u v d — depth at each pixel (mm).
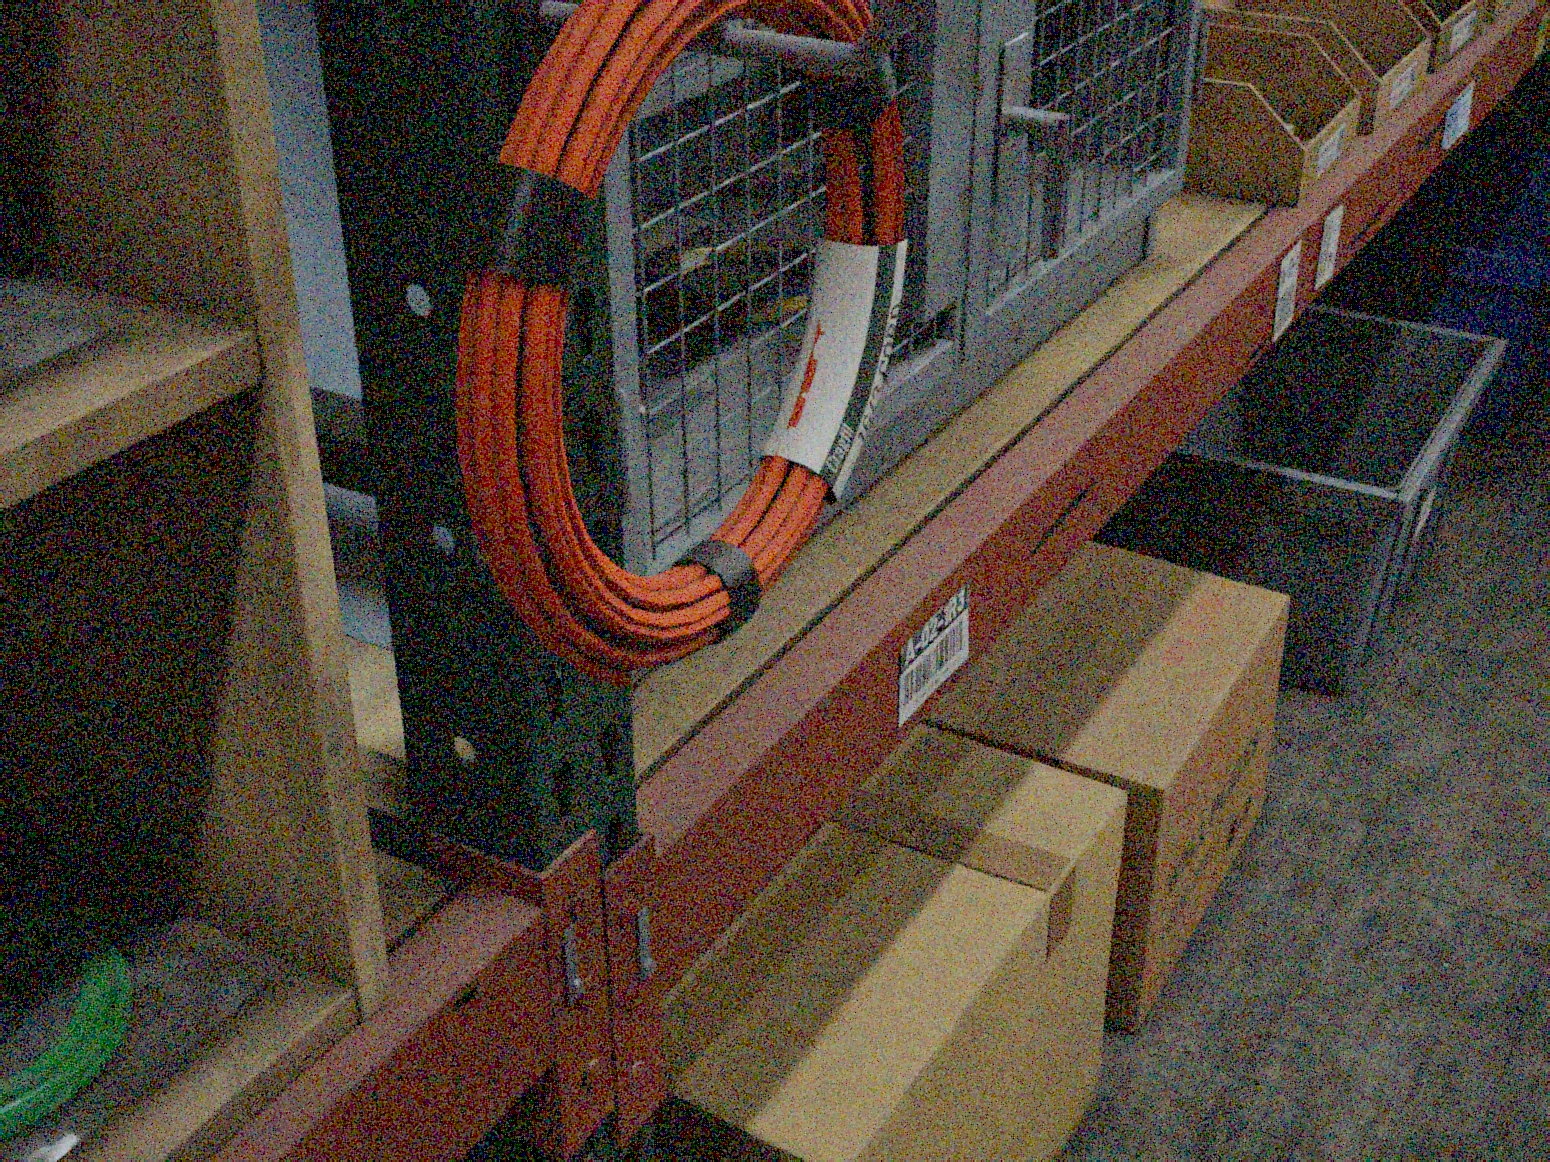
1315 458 2848
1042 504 1259
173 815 779
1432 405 2734
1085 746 1847
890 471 1263
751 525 769
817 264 791
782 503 774
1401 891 2126
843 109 740
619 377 910
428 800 851
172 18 586
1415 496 2292
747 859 1003
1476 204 3442
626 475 925
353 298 739
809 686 1042
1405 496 2267
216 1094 716
